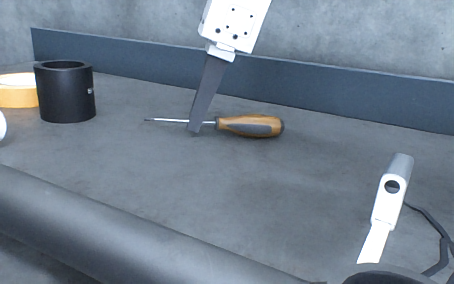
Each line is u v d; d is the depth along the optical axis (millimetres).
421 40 553
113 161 401
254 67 648
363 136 525
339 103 605
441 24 536
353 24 586
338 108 609
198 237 285
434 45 548
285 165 418
